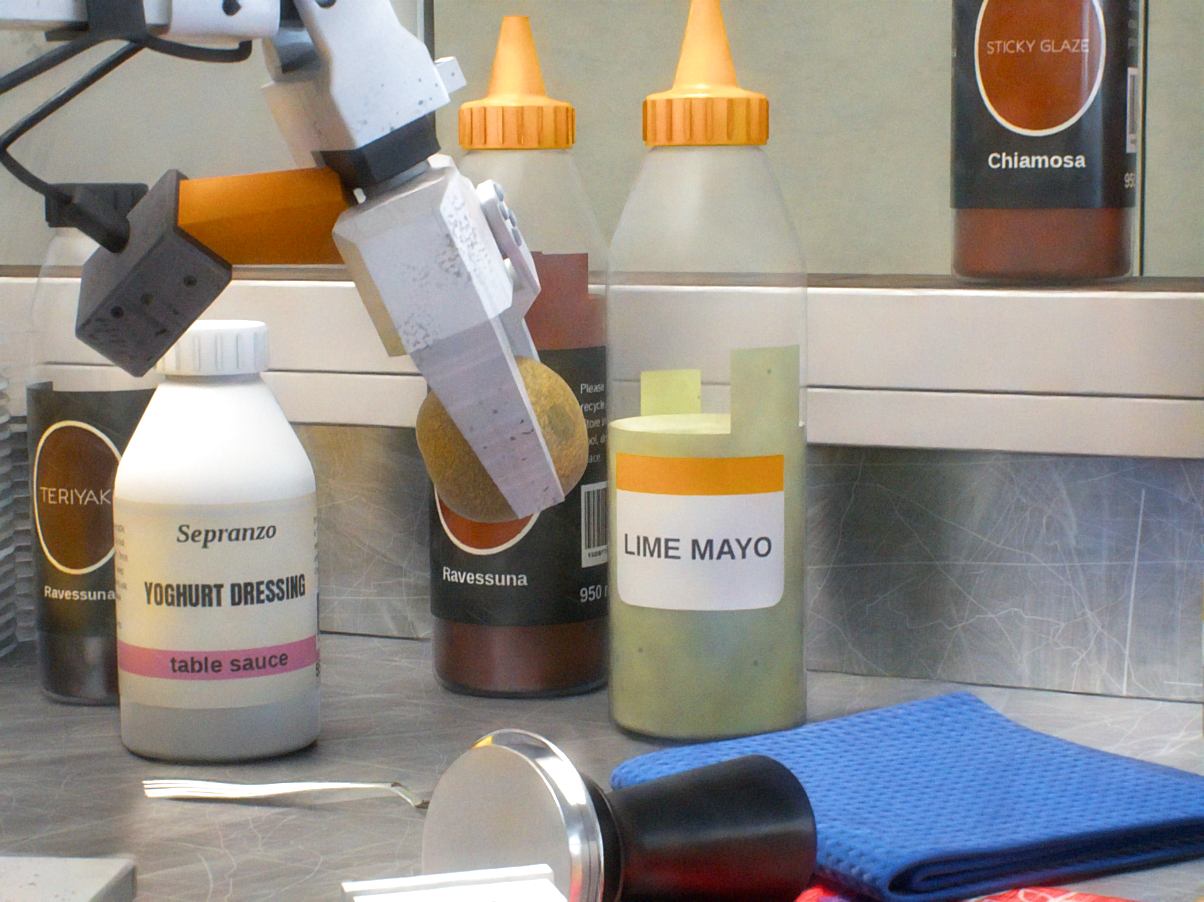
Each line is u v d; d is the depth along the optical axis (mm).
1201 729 898
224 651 848
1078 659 959
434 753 870
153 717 856
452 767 627
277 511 853
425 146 660
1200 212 1839
